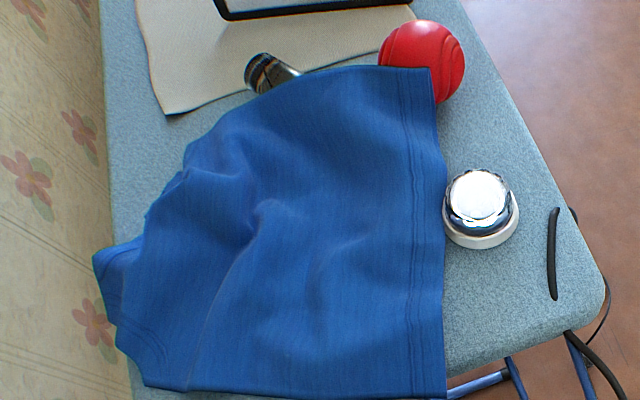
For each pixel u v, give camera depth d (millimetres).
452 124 446
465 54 471
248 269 372
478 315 396
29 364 368
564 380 1284
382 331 373
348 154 409
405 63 390
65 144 505
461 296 400
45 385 379
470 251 411
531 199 425
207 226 386
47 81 502
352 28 480
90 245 505
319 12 488
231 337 372
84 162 534
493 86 459
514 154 437
